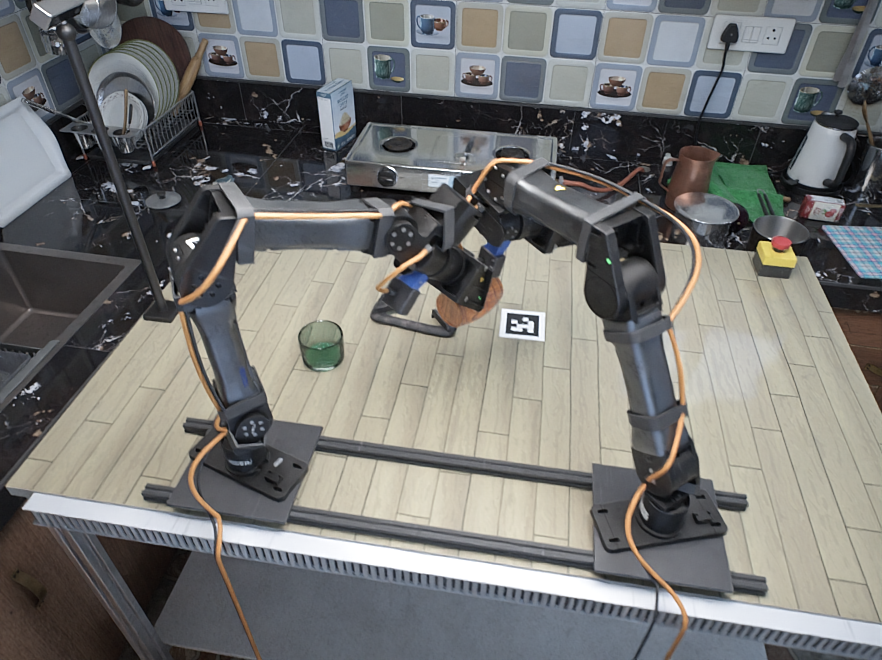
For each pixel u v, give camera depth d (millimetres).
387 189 2004
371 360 1238
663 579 879
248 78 2301
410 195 1978
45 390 1336
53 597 1373
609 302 795
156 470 1036
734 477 1042
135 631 1353
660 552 910
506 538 930
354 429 1107
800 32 1895
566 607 919
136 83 2064
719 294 1413
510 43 2063
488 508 991
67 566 1405
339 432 1101
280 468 998
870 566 927
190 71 2208
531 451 1076
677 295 1408
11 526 1228
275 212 727
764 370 1232
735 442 1097
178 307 752
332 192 1985
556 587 899
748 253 1537
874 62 1911
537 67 2096
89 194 1955
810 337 1307
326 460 1056
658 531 913
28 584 1265
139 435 1090
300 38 2174
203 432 1087
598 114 2142
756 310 1372
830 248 1786
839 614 873
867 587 903
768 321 1344
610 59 2037
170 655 1518
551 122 2189
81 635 1485
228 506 957
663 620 899
